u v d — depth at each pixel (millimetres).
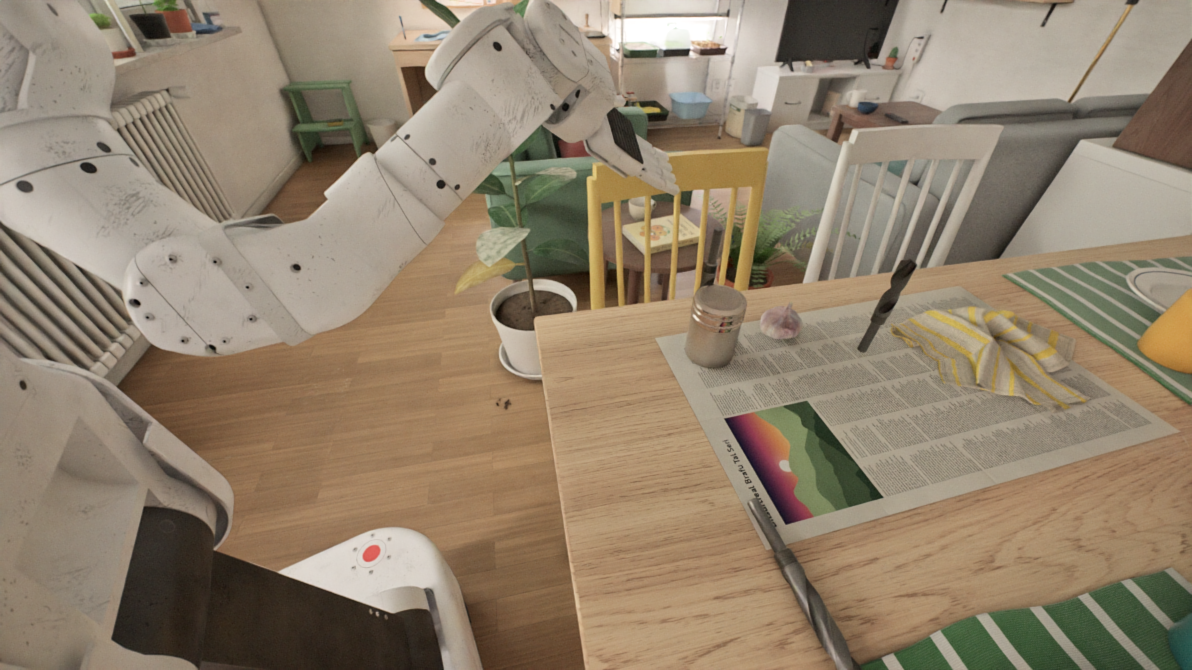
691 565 411
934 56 3409
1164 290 741
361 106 3397
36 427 258
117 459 324
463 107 364
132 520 323
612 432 525
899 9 3646
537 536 1170
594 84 446
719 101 3936
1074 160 1330
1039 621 376
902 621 378
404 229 367
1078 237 1344
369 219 355
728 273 1820
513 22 398
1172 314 595
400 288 2024
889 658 355
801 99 3647
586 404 557
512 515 1214
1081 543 429
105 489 327
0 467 229
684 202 1750
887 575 406
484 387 1569
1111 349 641
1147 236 1197
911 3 3537
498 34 361
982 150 1073
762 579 403
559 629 1010
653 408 553
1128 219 1230
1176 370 602
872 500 460
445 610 708
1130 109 1468
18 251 1213
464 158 373
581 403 558
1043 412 550
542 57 412
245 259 316
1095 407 557
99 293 1431
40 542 277
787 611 383
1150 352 618
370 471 1313
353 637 519
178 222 326
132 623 302
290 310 336
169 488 381
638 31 3460
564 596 1062
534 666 958
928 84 3485
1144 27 2298
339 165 3172
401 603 661
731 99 3654
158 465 375
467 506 1232
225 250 310
